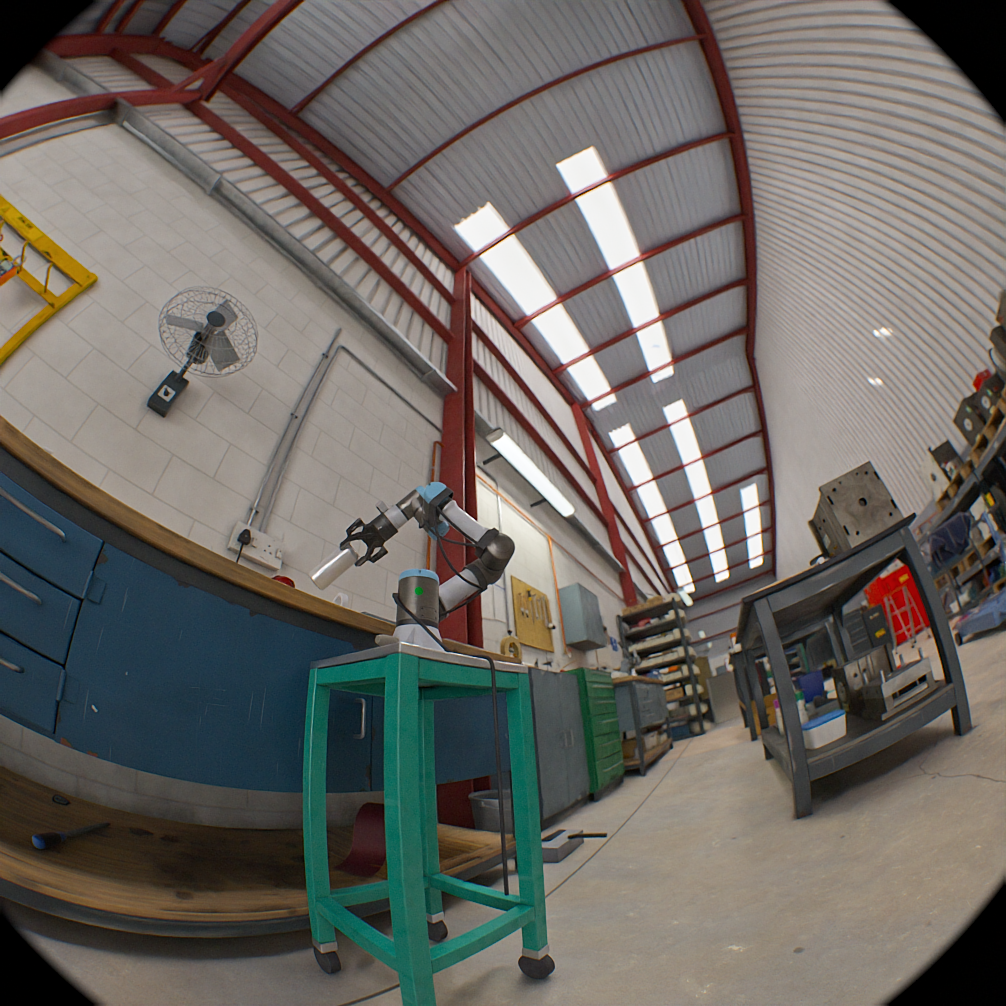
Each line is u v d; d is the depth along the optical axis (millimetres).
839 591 1347
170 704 375
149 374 973
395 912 243
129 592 388
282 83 1881
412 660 470
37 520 244
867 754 522
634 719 2452
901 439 3260
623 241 5458
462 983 237
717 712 4274
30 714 143
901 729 471
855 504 910
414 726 417
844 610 4282
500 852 791
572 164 3983
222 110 1452
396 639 635
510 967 288
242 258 1556
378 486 2029
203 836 480
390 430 2327
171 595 458
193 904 190
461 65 2310
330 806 977
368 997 164
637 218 4968
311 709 555
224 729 436
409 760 383
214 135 1386
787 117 1723
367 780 616
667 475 12386
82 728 217
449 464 2625
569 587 3625
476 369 4180
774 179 3043
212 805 639
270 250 1793
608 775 1902
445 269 5271
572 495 5914
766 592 1023
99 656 299
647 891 519
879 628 3403
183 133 1089
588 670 2267
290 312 1832
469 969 283
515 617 2733
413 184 4033
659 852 755
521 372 6402
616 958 270
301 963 211
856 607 4130
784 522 11677
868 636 3540
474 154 3728
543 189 4402
